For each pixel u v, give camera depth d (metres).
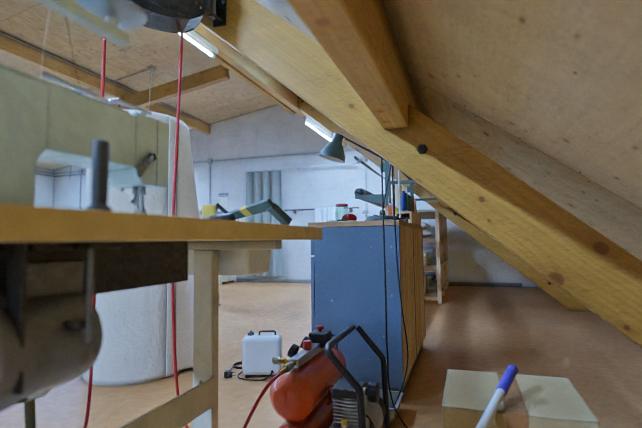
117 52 5.636
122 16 0.749
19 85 0.702
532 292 6.079
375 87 1.017
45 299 0.664
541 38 0.709
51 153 0.786
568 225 1.223
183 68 6.336
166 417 1.025
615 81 0.690
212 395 1.209
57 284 0.693
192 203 2.660
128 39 0.774
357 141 5.327
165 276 0.970
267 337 2.453
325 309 2.161
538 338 3.295
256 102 8.042
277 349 2.440
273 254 7.944
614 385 2.231
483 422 0.981
